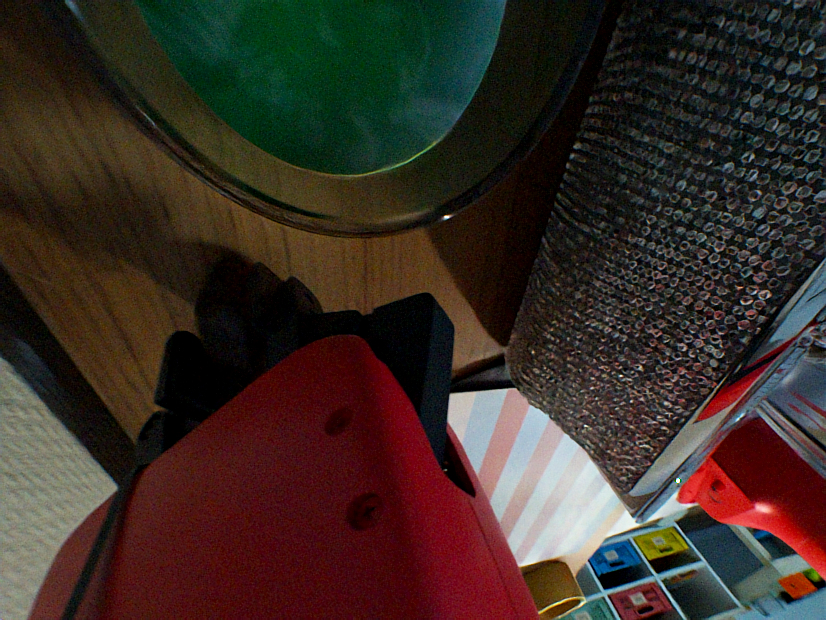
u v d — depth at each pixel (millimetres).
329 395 71
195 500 71
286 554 54
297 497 59
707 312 116
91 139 120
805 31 89
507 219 175
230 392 148
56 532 192
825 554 448
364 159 96
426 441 70
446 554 52
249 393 86
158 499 78
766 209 100
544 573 520
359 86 87
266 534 57
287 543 55
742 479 514
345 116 90
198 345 149
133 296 154
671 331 127
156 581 63
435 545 51
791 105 93
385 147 95
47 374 200
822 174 92
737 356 116
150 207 136
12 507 170
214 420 88
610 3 132
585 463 341
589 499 398
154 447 111
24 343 189
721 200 107
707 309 116
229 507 65
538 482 340
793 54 91
